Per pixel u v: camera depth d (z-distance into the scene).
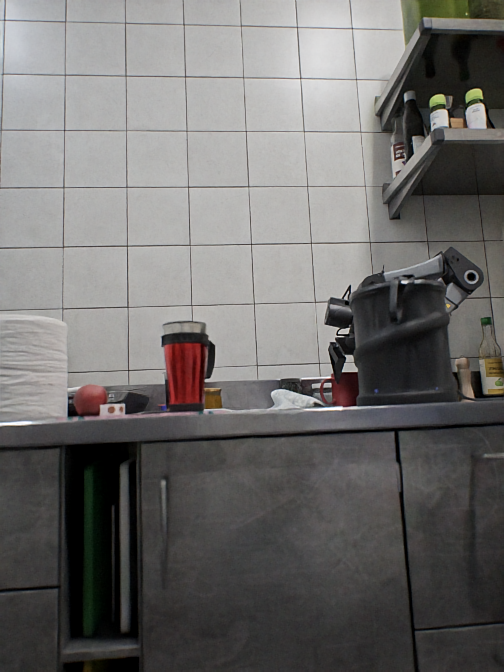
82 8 1.709
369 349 0.984
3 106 1.632
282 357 1.584
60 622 0.784
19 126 1.626
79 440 0.814
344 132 1.723
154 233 1.610
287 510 0.837
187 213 1.630
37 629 0.778
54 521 0.804
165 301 1.580
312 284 1.629
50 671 0.771
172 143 1.662
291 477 0.846
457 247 1.693
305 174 1.686
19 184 1.597
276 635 0.806
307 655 0.806
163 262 1.598
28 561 0.792
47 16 1.693
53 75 1.664
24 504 0.804
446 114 1.361
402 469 0.864
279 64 1.740
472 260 1.690
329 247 1.654
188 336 0.915
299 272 1.632
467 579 0.845
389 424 0.862
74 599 0.868
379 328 0.978
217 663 0.792
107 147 1.641
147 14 1.726
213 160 1.665
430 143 1.328
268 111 1.709
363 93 1.751
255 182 1.666
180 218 1.625
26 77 1.654
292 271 1.630
